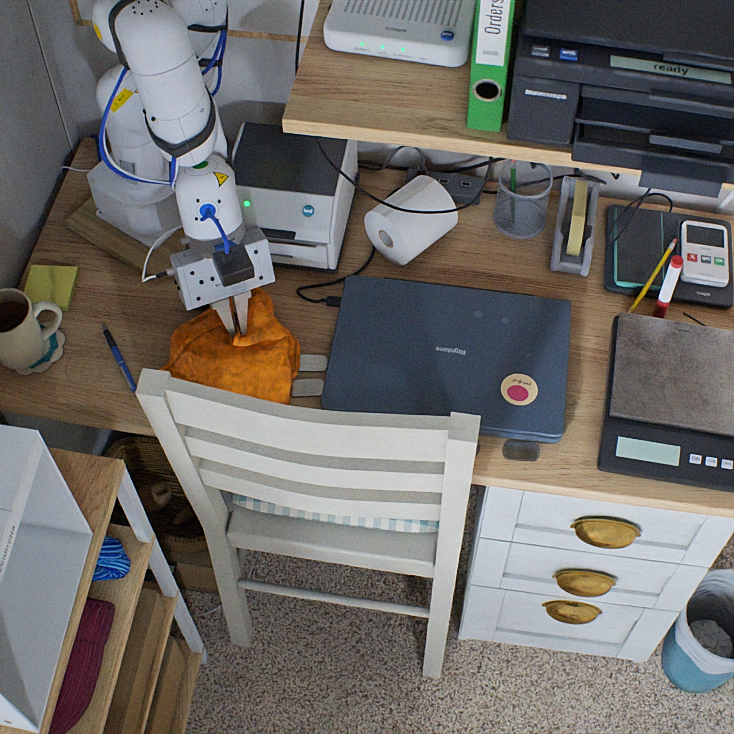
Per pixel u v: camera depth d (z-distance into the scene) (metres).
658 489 1.439
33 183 1.686
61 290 1.611
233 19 1.547
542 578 1.750
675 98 1.115
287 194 1.552
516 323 1.555
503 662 2.064
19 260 1.677
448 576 1.709
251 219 1.563
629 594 1.733
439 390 1.495
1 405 1.519
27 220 1.685
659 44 1.118
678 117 1.181
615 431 1.448
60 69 1.701
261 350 1.507
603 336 1.574
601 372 1.540
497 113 1.221
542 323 1.555
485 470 1.457
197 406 1.295
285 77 1.647
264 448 1.391
